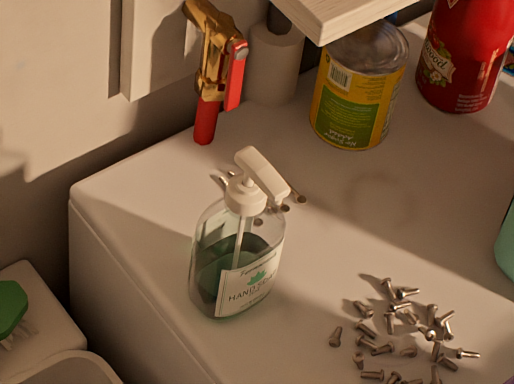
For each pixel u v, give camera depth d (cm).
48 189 116.5
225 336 102.4
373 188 111.9
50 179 115.6
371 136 113.2
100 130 114.6
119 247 107.8
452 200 111.3
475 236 109.0
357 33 109.4
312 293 105.1
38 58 102.4
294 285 105.5
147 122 118.0
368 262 107.1
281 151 114.3
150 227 108.8
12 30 98.1
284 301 104.6
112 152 118.2
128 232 108.5
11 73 101.8
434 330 103.0
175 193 111.1
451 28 110.0
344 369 100.7
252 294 101.0
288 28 111.7
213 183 111.9
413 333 102.8
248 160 90.7
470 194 111.8
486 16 107.6
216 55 104.2
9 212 115.6
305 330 102.9
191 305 104.2
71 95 108.4
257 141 114.9
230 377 100.2
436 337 102.6
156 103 116.6
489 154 114.7
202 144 114.4
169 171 112.6
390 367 100.9
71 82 107.1
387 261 107.2
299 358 101.3
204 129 112.6
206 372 102.8
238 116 116.7
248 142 114.8
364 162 113.7
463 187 112.3
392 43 108.9
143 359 114.4
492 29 108.5
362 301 104.7
